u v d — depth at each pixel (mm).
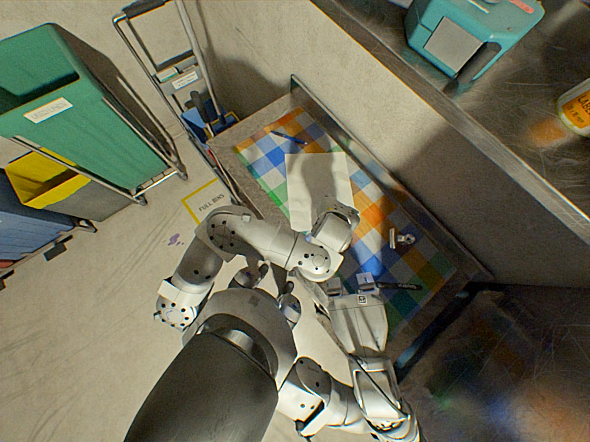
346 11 238
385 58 234
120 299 1344
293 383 308
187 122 1333
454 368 410
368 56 439
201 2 878
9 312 1293
